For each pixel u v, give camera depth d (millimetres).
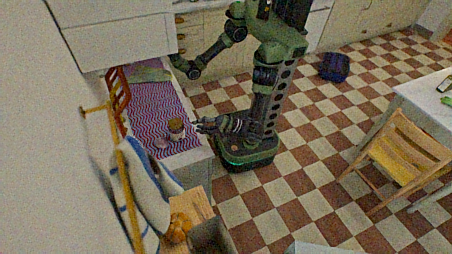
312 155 2123
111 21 640
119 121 978
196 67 1527
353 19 2875
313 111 2473
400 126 1292
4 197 204
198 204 972
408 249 1649
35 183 260
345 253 1165
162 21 692
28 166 257
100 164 581
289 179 1964
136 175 539
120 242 530
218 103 2504
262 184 1928
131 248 619
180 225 863
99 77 1109
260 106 1256
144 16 664
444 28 3287
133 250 634
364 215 1792
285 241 1657
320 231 1707
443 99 1502
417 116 1542
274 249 1622
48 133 337
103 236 428
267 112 1636
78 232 329
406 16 3333
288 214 1778
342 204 1842
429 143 1186
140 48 723
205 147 1081
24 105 293
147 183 575
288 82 1467
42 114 338
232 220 1737
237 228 1703
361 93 2678
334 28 2850
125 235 599
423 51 3277
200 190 1011
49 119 357
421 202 1693
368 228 1732
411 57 3174
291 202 1839
